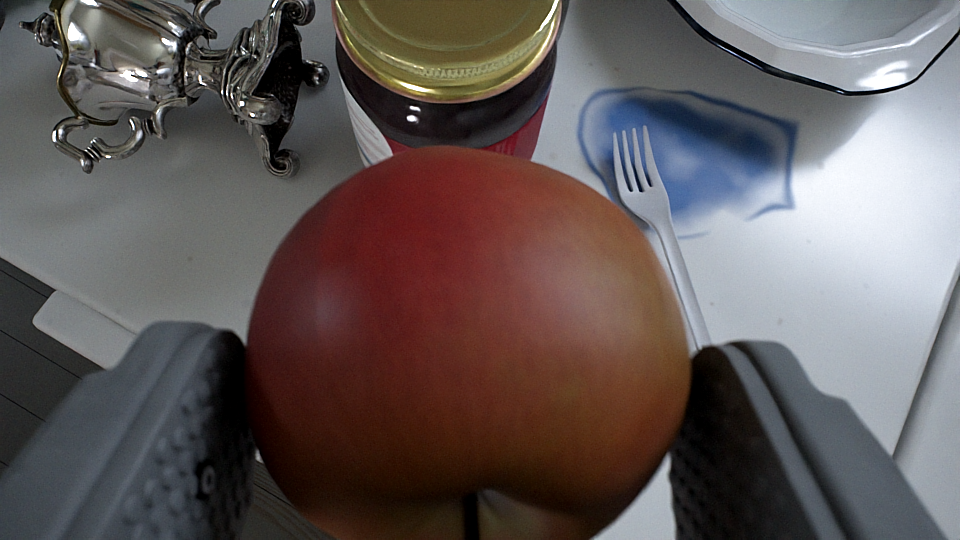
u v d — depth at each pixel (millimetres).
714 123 353
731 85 361
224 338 102
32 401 1196
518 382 80
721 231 337
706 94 359
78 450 76
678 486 114
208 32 316
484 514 106
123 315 313
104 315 315
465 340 79
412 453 81
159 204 329
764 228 338
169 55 294
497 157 102
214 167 336
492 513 105
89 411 81
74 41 283
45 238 322
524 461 83
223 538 102
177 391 86
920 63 322
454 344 79
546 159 344
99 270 319
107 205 328
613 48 365
